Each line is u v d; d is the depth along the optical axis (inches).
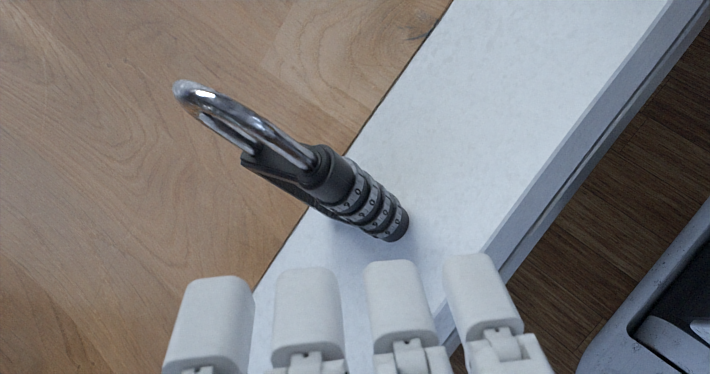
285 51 10.97
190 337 3.42
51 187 13.55
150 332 11.71
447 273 4.39
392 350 3.77
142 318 11.89
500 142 8.77
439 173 9.18
